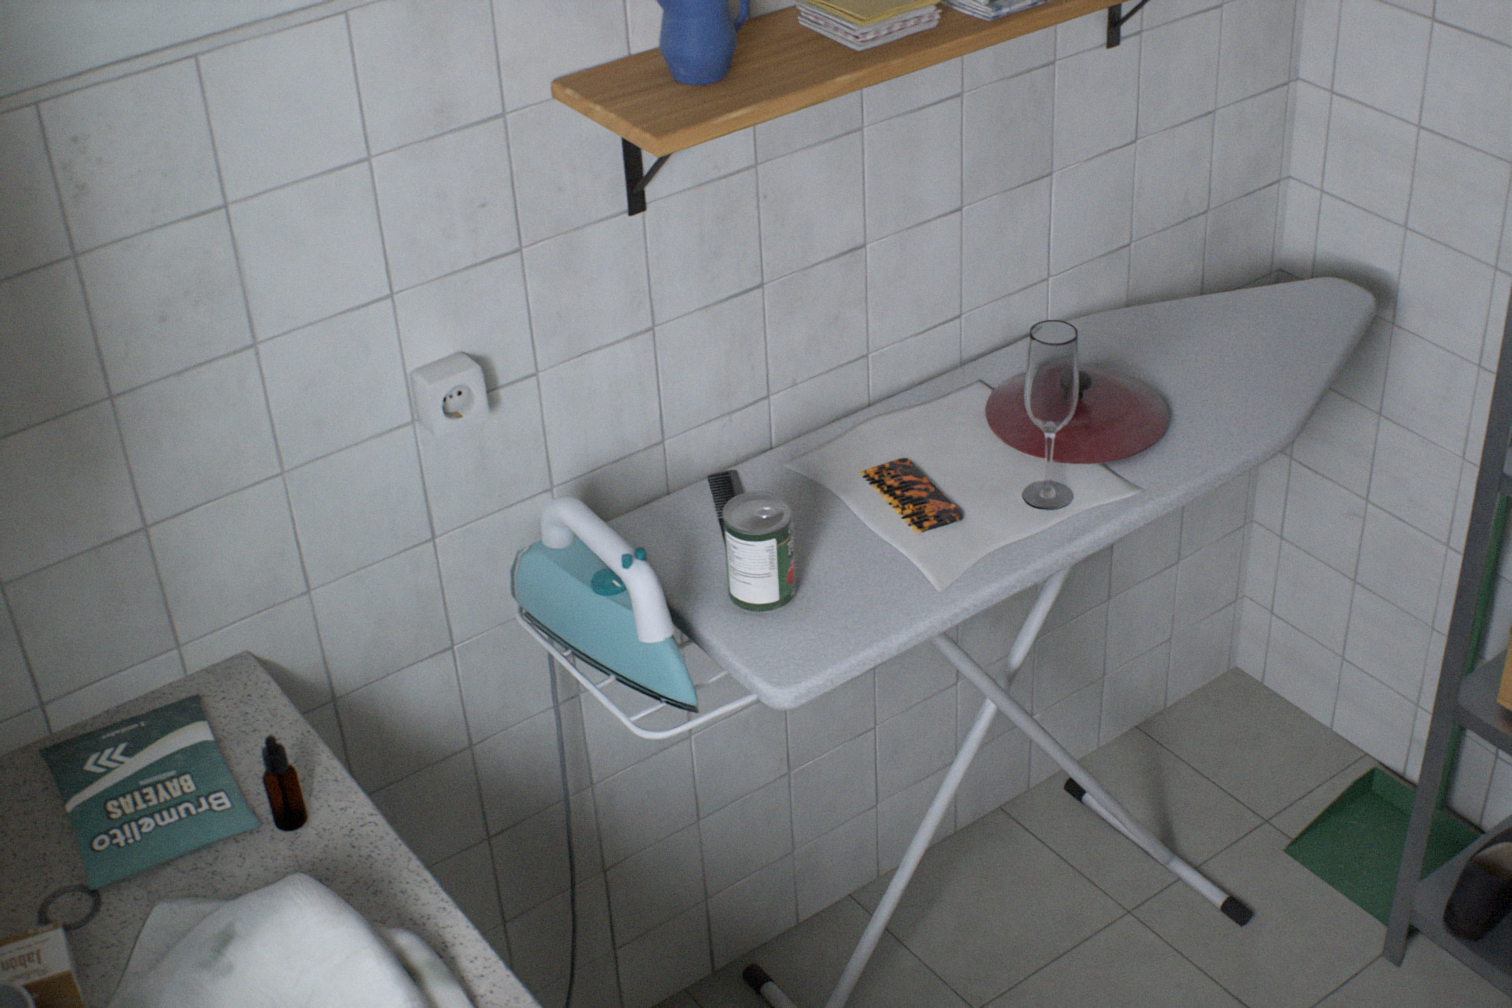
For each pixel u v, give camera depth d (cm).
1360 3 258.8
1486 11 242.2
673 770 256.4
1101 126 252.3
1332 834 296.7
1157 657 315.3
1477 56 246.0
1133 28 248.0
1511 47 241.3
